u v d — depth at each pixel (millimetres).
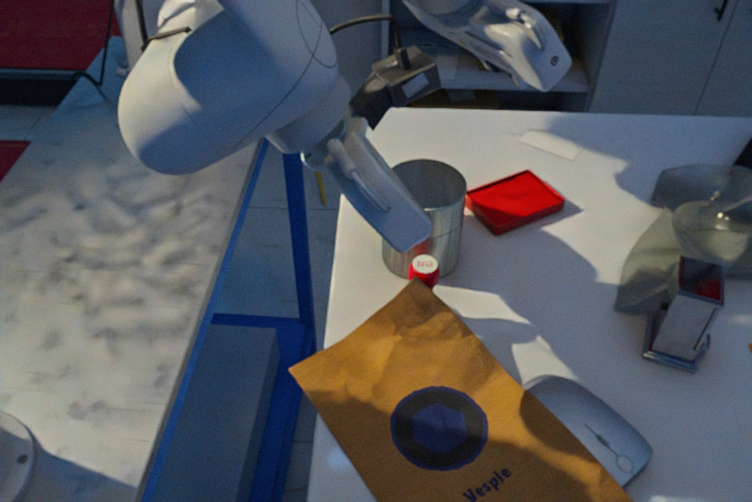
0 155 2300
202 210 838
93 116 986
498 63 660
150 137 412
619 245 698
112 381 656
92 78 1052
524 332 614
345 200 746
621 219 727
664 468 520
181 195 858
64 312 718
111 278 754
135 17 898
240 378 1361
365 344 596
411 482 505
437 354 575
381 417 546
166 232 809
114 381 656
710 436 540
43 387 650
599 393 568
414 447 529
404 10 2164
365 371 581
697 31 1803
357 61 2302
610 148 821
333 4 2170
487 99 2103
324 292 1870
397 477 510
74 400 640
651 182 774
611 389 571
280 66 370
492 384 566
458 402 559
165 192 862
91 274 758
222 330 1449
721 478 514
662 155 811
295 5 378
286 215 2100
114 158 913
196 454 1240
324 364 586
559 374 582
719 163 801
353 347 597
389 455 524
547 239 704
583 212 735
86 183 874
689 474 516
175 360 674
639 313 632
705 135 842
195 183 876
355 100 556
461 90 2138
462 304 638
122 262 772
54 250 785
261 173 2251
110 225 817
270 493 1294
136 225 817
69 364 670
